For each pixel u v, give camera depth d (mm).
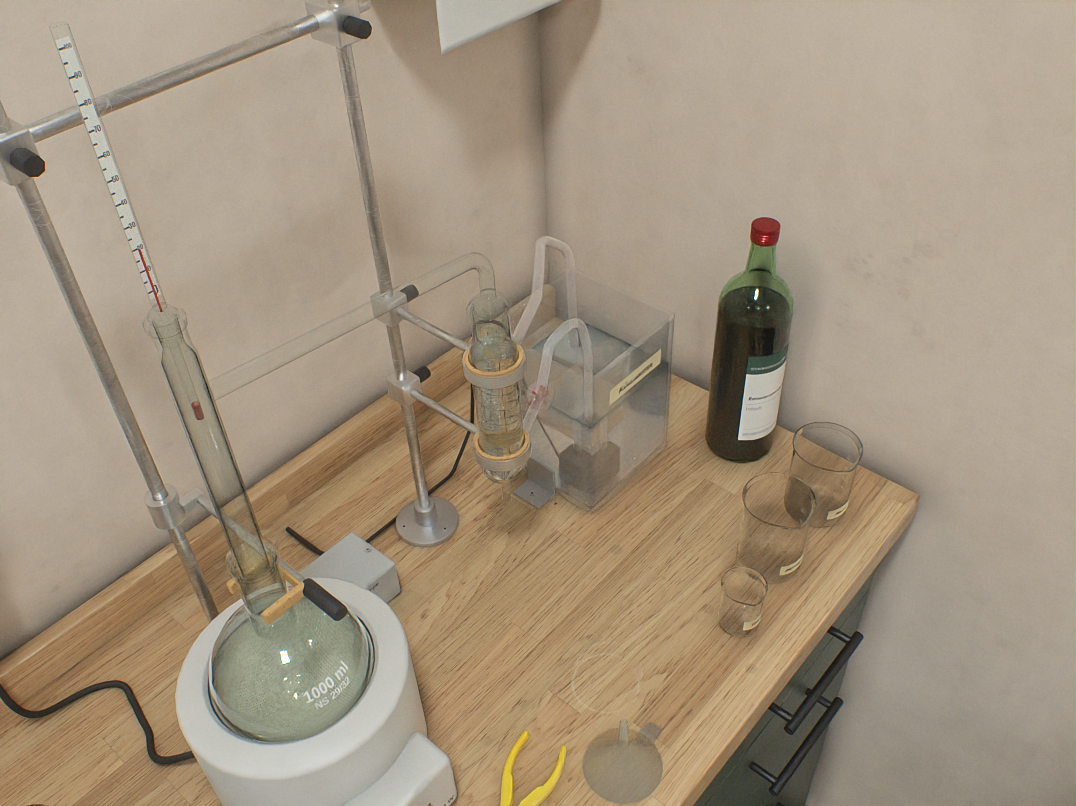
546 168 1277
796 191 1035
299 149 965
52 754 910
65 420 891
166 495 792
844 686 1437
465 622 1006
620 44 1088
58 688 964
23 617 946
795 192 1037
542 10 1138
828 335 1109
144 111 825
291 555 1082
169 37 814
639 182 1180
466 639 991
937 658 1270
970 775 1351
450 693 945
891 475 1157
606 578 1042
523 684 949
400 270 1151
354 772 764
